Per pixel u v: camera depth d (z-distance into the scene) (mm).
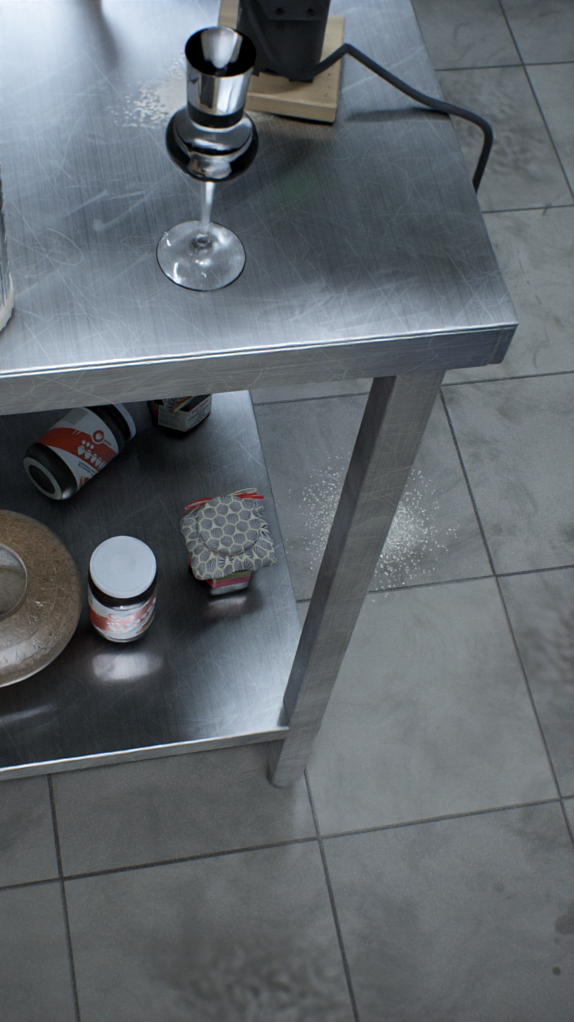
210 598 1576
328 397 1972
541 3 2424
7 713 1486
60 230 914
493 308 918
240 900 1614
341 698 1750
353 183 960
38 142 949
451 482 1924
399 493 1106
